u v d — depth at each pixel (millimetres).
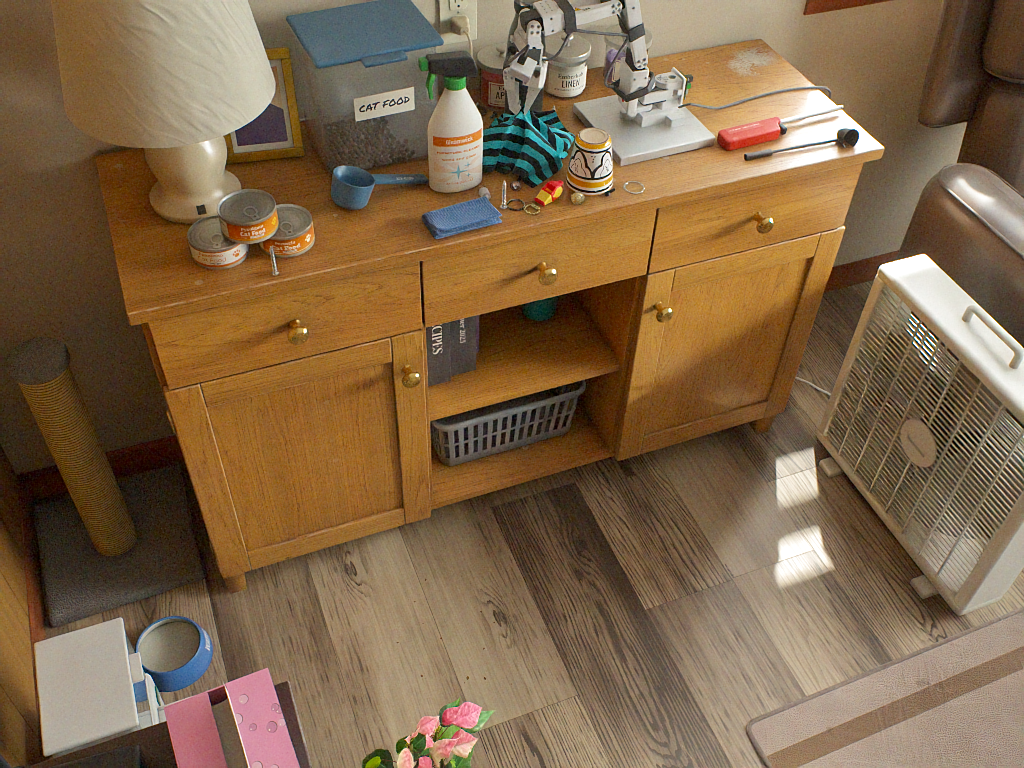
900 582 2118
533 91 1667
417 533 2162
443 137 1582
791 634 2025
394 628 2004
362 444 1853
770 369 2186
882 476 2162
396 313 1650
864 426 2355
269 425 1728
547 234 1655
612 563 2127
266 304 1536
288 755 1132
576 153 1633
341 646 1973
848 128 1791
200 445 1690
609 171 1654
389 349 1701
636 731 1874
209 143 1527
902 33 2212
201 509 1801
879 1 2114
